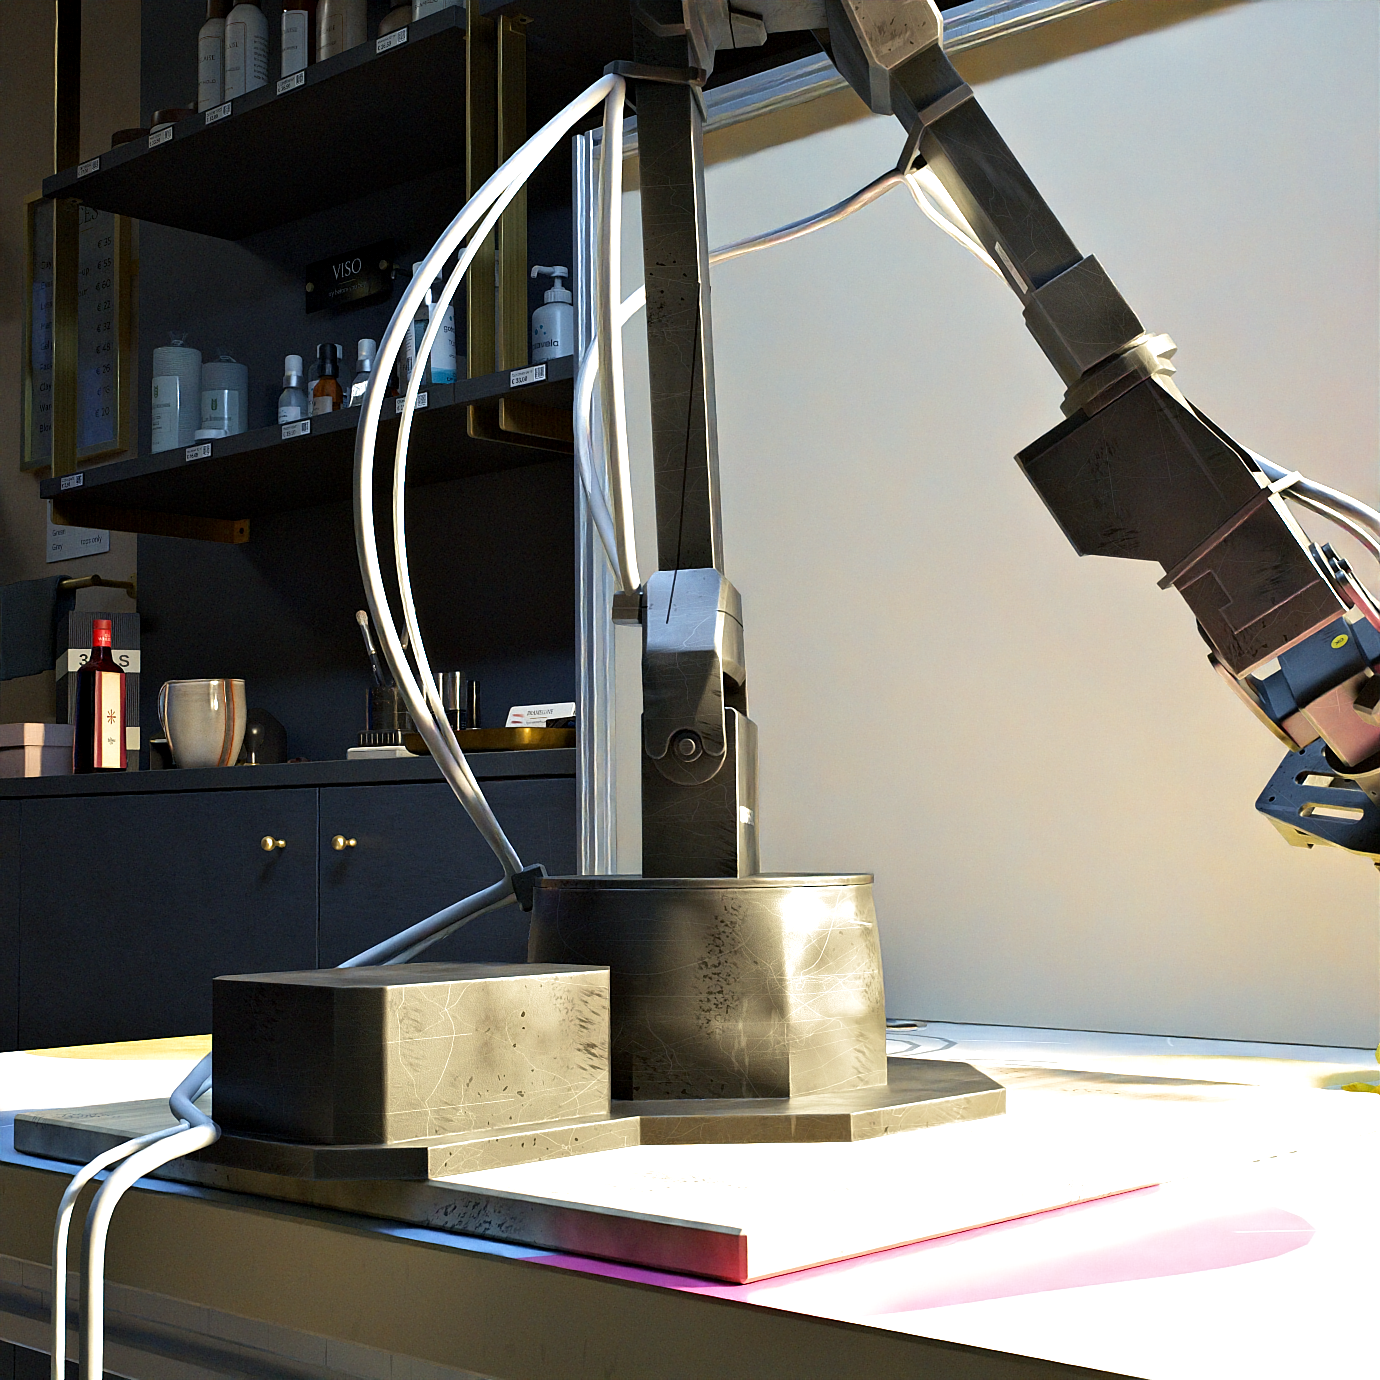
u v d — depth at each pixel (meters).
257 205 2.645
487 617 2.422
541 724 2.015
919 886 1.260
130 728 2.651
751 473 1.366
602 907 0.718
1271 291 1.119
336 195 2.607
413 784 1.783
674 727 0.724
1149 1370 0.433
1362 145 1.087
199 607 2.823
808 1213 0.539
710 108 1.378
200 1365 0.668
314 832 1.874
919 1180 0.589
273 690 2.701
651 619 0.738
